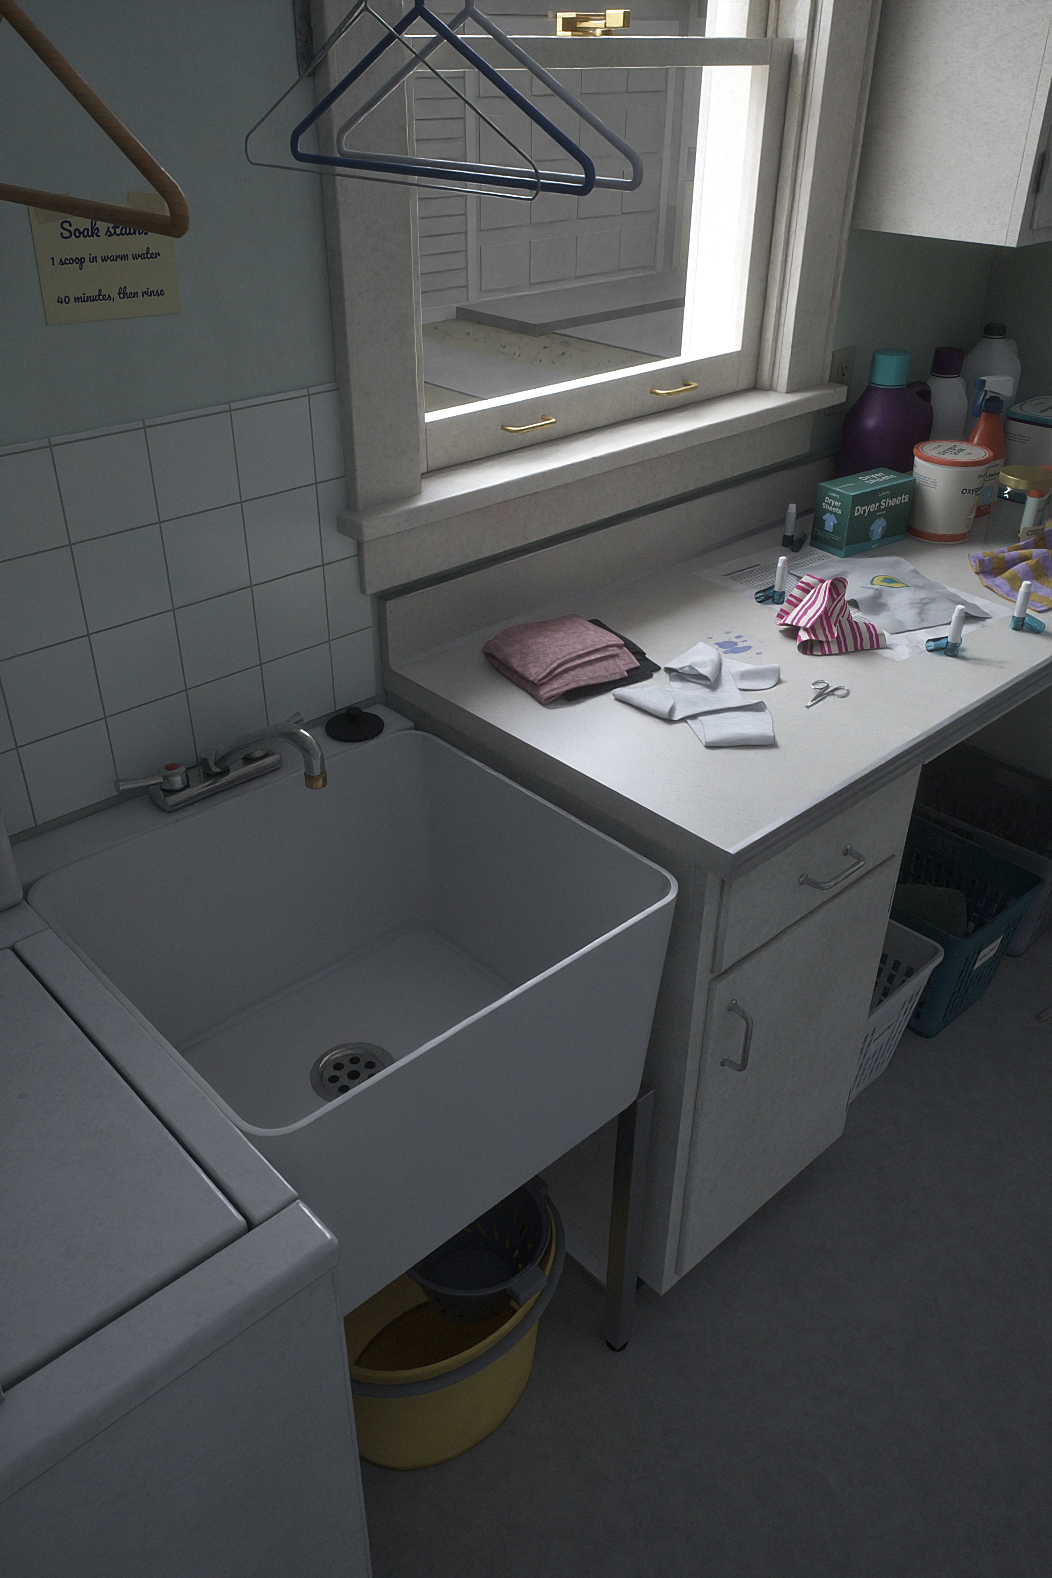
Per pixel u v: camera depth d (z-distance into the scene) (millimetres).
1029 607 1879
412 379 1526
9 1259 865
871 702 1614
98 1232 884
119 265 1242
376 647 1691
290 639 1575
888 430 2117
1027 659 1729
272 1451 940
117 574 1372
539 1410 1725
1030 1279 1911
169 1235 882
